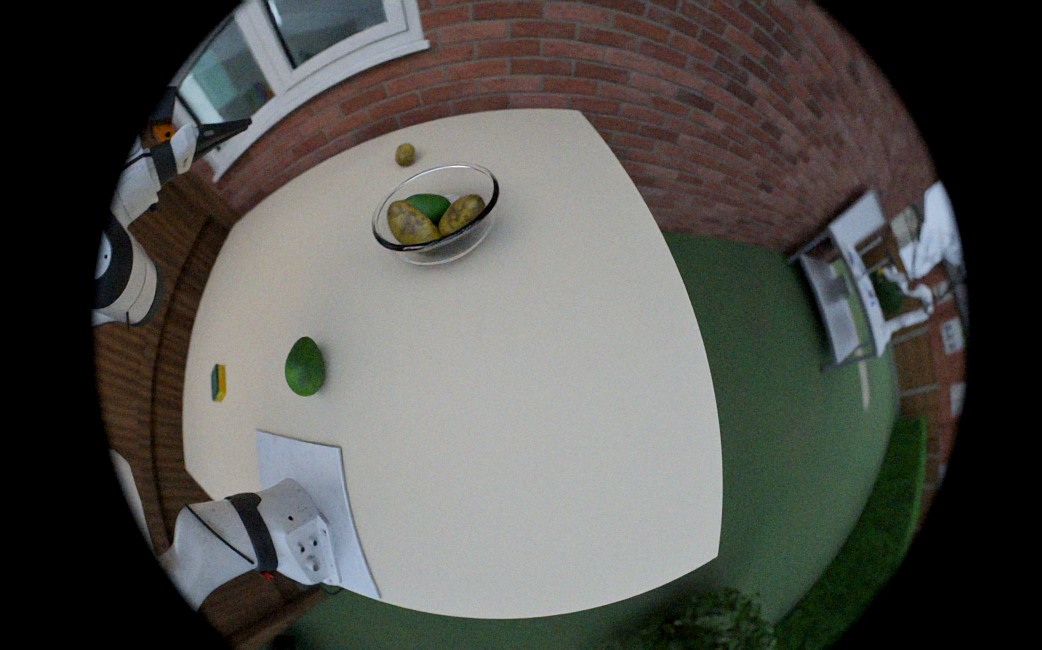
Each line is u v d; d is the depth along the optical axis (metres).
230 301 0.321
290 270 0.346
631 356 0.301
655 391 0.286
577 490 0.245
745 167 0.723
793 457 0.847
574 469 0.254
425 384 0.284
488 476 0.249
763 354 1.111
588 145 0.475
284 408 0.253
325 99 0.326
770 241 1.330
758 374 1.067
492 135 0.485
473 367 0.293
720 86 0.364
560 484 0.248
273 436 0.225
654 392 0.286
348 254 0.352
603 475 0.251
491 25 0.273
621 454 0.260
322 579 0.123
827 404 0.950
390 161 0.458
